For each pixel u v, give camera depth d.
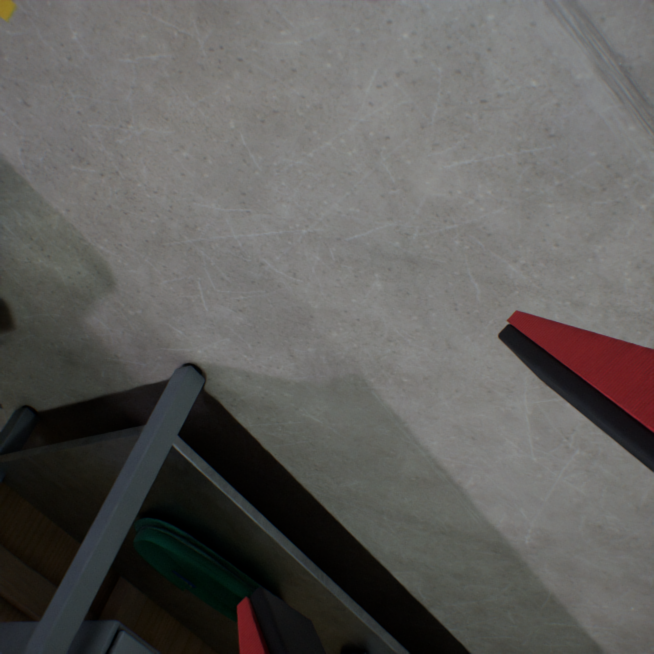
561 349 0.099
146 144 1.645
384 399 1.967
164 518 2.274
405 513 2.273
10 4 1.510
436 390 1.892
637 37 1.228
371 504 2.292
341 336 1.861
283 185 1.614
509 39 1.286
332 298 1.787
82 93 1.604
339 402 2.025
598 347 0.095
